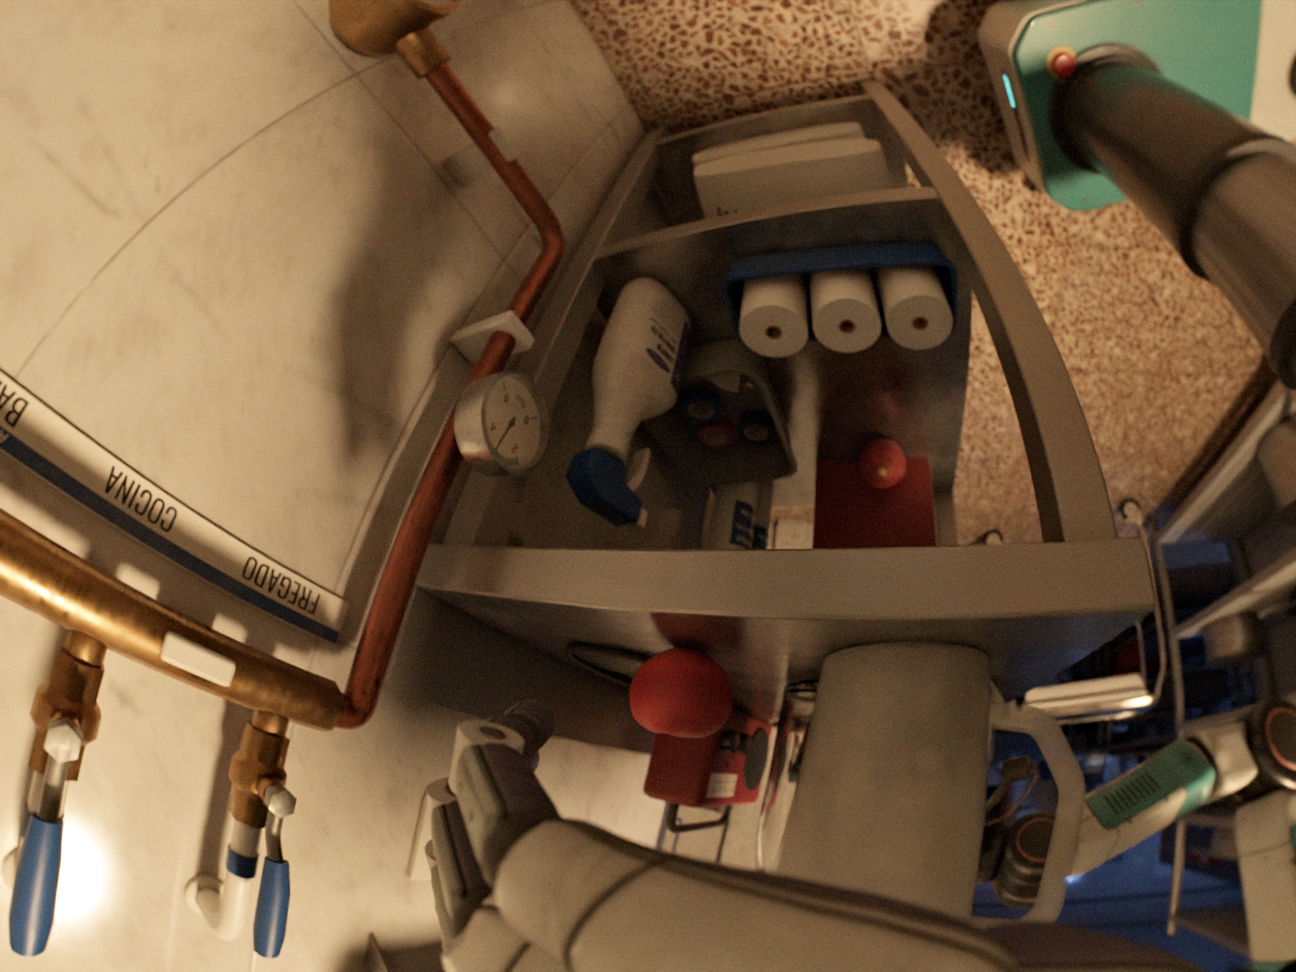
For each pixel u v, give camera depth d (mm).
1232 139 118
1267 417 514
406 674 318
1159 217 229
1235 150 119
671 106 688
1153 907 2268
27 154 75
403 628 320
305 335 265
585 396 567
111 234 132
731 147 613
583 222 564
